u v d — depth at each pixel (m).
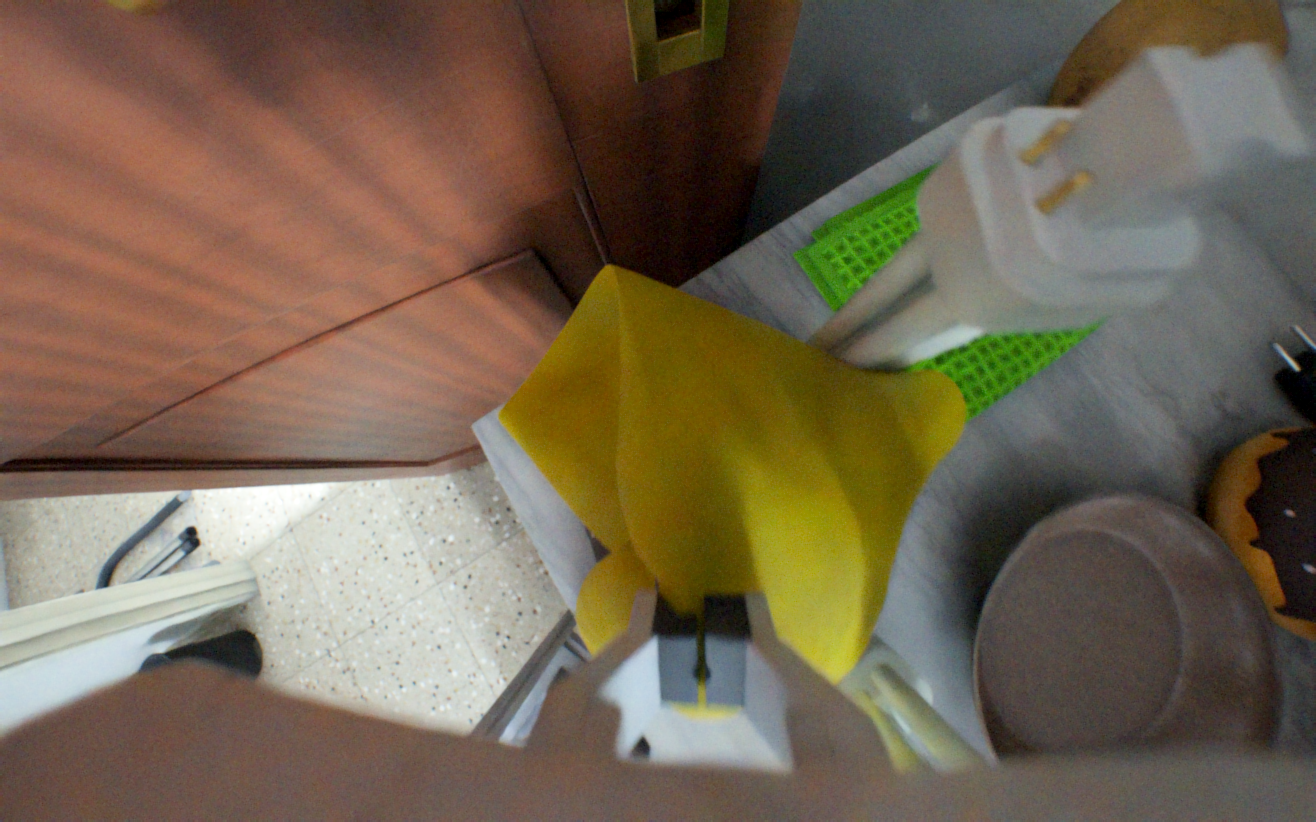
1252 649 0.131
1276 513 0.128
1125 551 0.157
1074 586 0.158
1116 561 0.157
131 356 0.193
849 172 0.470
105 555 1.186
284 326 0.243
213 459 0.416
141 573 1.117
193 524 1.156
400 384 0.390
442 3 0.105
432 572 1.044
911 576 0.172
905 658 0.167
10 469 0.248
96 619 0.696
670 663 0.076
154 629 0.827
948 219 0.060
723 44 0.144
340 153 0.140
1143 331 0.176
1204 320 0.172
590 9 0.121
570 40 0.130
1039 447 0.174
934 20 0.277
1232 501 0.142
